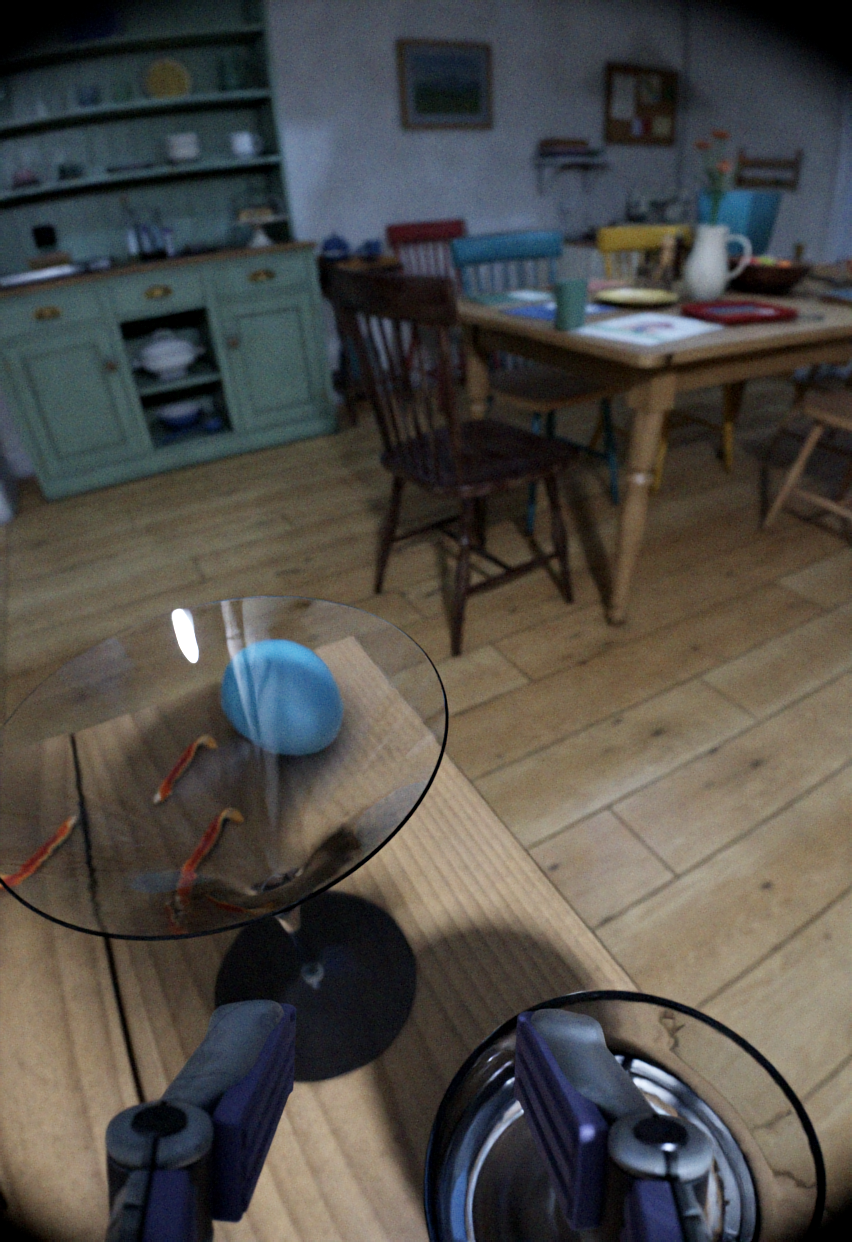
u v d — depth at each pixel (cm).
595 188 352.9
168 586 201.2
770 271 164.5
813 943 96.9
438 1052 22.2
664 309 153.3
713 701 144.5
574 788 127.0
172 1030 23.2
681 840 115.5
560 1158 7.3
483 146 312.0
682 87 338.7
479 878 28.1
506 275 206.1
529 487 208.0
